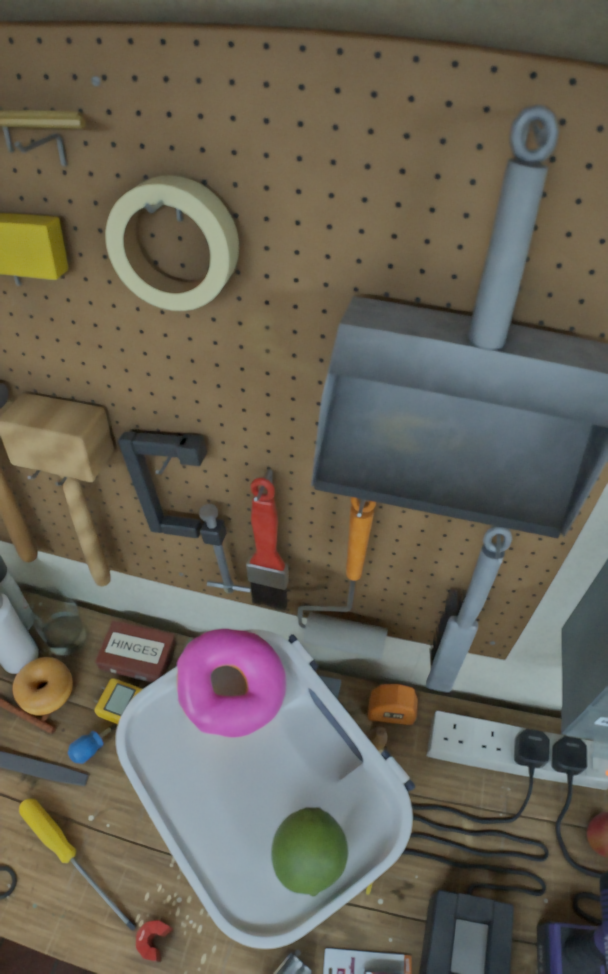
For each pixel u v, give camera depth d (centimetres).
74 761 82.4
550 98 35.1
